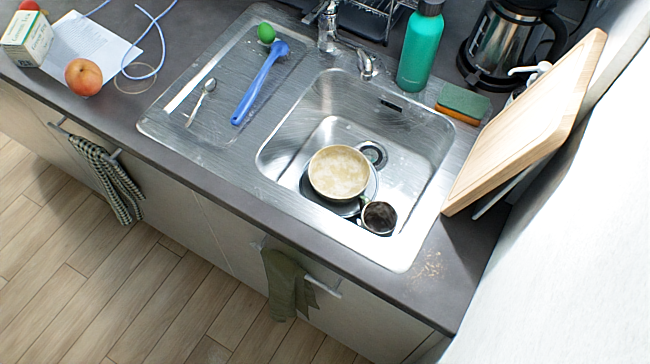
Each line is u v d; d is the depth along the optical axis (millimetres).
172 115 1043
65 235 1853
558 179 649
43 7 1199
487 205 845
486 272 845
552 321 387
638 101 464
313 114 1164
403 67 1023
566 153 686
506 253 748
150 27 1167
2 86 1270
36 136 1564
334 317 1289
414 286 853
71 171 1725
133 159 1127
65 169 1762
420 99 1063
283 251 1052
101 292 1743
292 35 1164
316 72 1098
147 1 1213
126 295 1739
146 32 1155
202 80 1093
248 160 978
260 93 1076
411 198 1121
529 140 679
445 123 1053
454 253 885
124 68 1100
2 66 1099
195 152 986
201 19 1183
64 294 1737
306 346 1660
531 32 946
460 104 1020
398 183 1141
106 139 1038
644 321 250
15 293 1736
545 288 452
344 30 1170
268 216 918
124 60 1111
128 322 1691
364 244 890
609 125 527
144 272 1783
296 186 1133
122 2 1211
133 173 1236
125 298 1734
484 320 651
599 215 407
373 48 1141
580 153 598
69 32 1155
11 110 1454
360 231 903
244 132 1012
